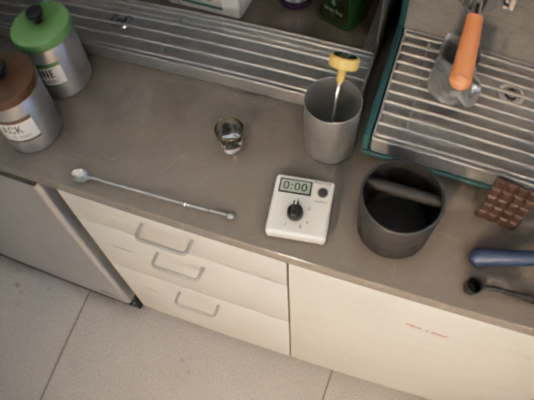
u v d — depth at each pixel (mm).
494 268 872
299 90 1034
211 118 1017
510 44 961
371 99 1026
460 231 903
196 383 1692
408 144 907
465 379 1255
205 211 934
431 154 894
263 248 902
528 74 998
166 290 1435
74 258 1443
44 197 1101
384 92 964
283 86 1039
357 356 1374
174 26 1119
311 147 946
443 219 914
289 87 1005
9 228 1428
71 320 1791
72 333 1771
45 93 943
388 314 1033
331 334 1275
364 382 1678
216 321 1545
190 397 1673
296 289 1081
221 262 1091
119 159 985
